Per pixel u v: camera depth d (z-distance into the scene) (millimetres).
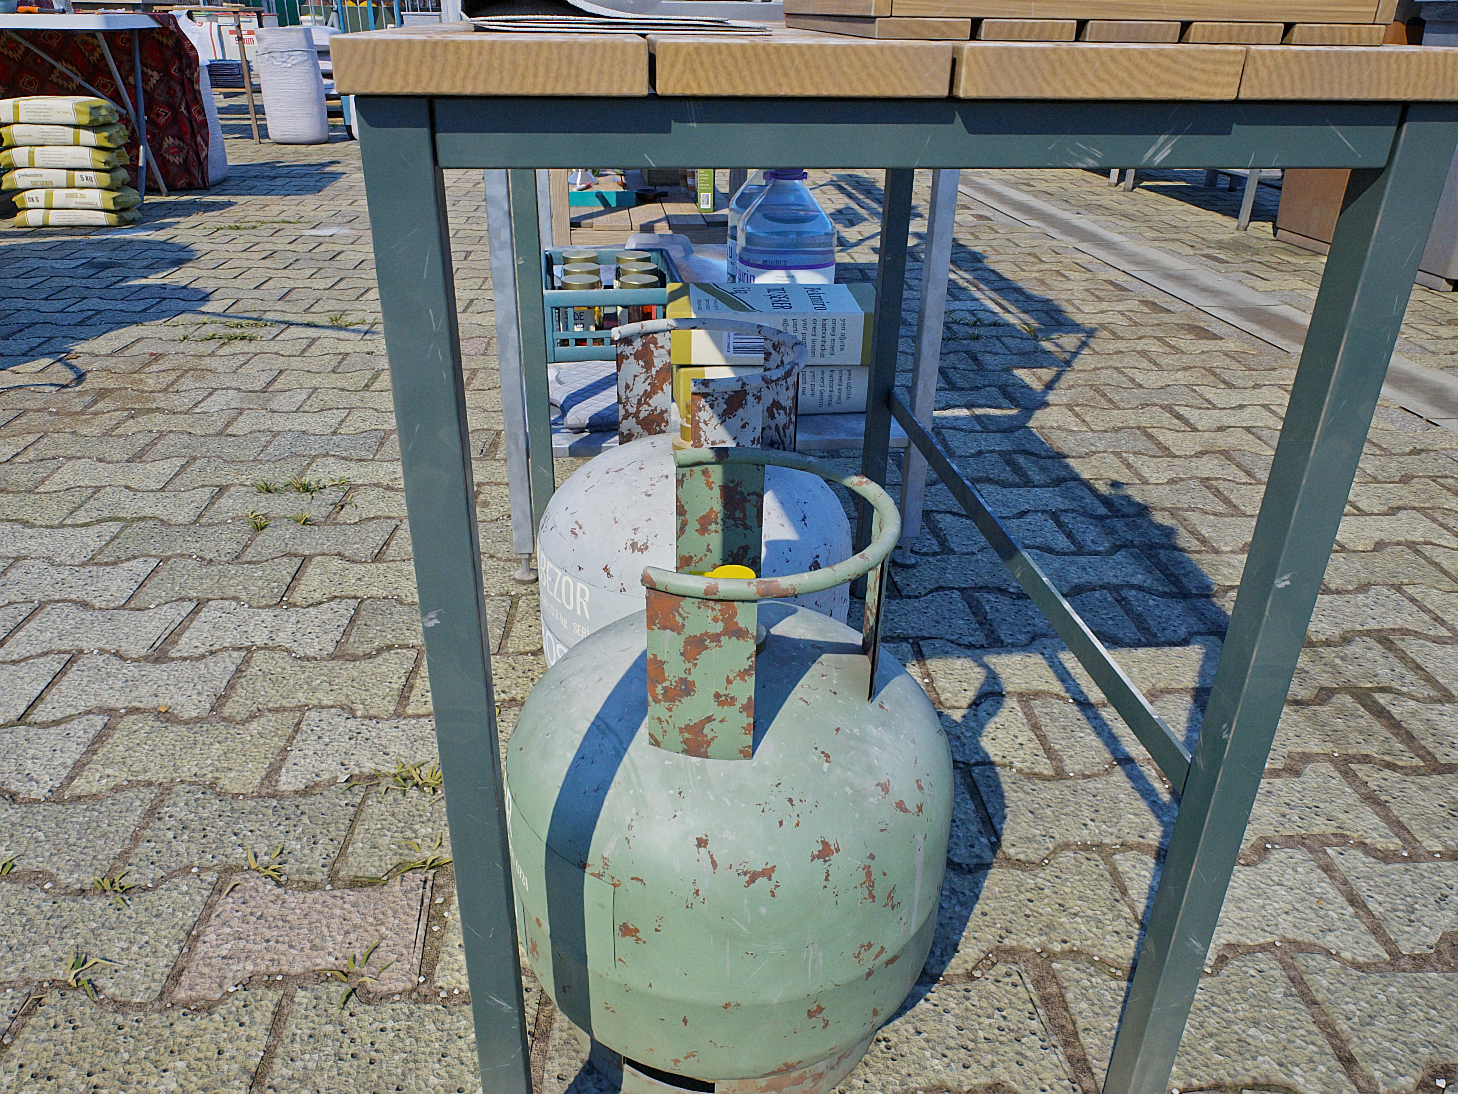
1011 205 4920
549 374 1832
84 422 2216
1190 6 472
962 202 4952
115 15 3964
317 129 6561
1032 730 1308
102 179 4035
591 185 3919
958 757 1257
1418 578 1677
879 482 1512
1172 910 718
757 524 884
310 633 1485
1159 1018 756
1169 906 722
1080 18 472
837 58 438
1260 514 606
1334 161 494
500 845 617
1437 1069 896
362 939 1000
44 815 1146
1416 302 3316
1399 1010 946
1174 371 2636
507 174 1361
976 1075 881
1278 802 1194
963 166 476
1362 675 1429
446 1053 892
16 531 1757
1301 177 4033
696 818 702
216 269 3509
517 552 1597
